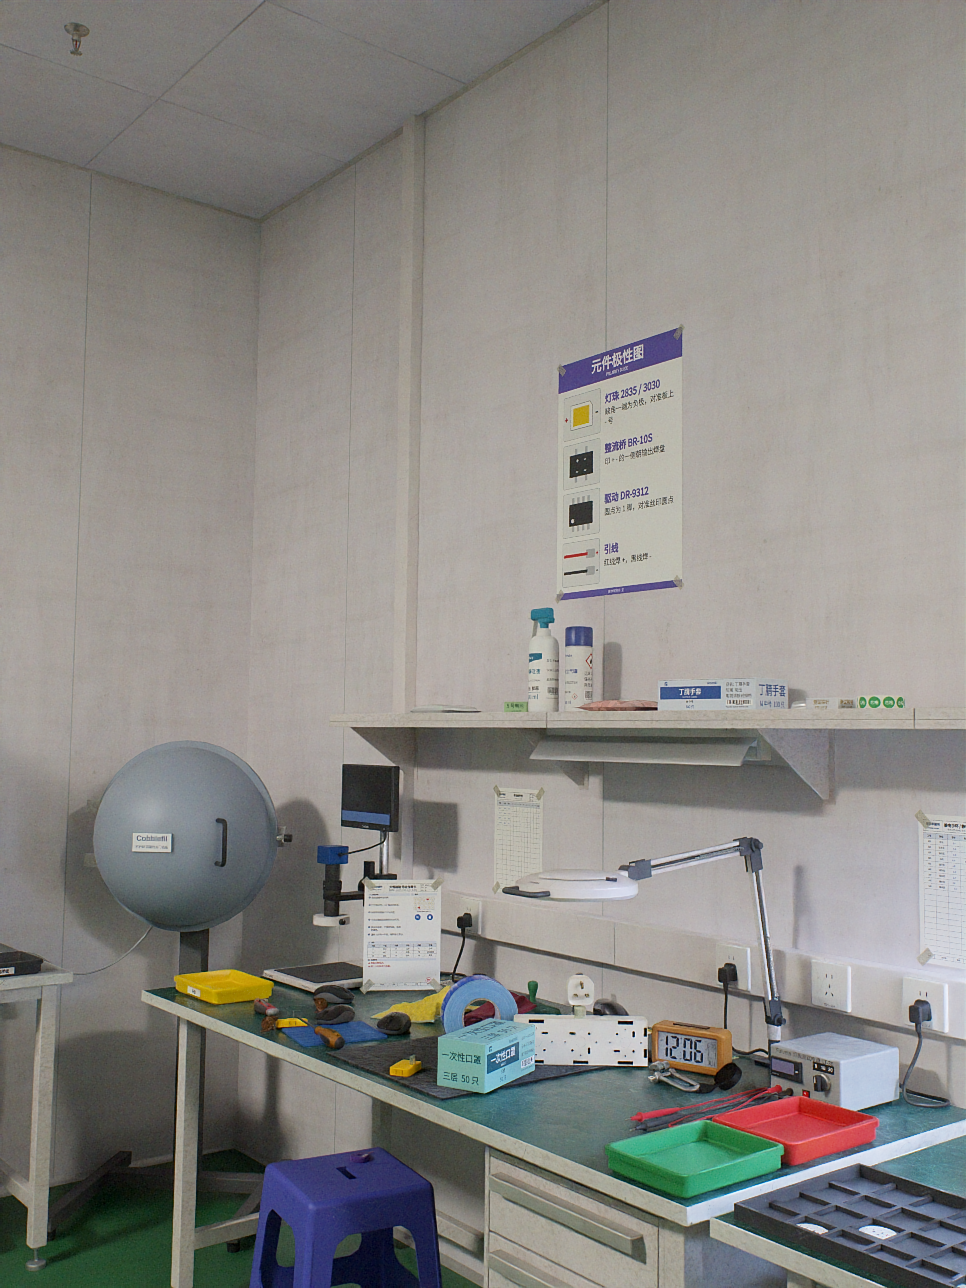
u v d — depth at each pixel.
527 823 3.205
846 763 2.473
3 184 3.971
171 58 3.444
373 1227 2.590
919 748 2.350
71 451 4.060
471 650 3.429
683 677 2.820
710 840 2.732
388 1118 3.431
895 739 2.391
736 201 2.779
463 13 3.213
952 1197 1.737
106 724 4.085
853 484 2.497
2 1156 3.819
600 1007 2.653
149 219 4.268
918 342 2.402
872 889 2.412
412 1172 2.730
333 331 4.096
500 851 3.282
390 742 3.555
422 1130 3.478
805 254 2.623
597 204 3.134
